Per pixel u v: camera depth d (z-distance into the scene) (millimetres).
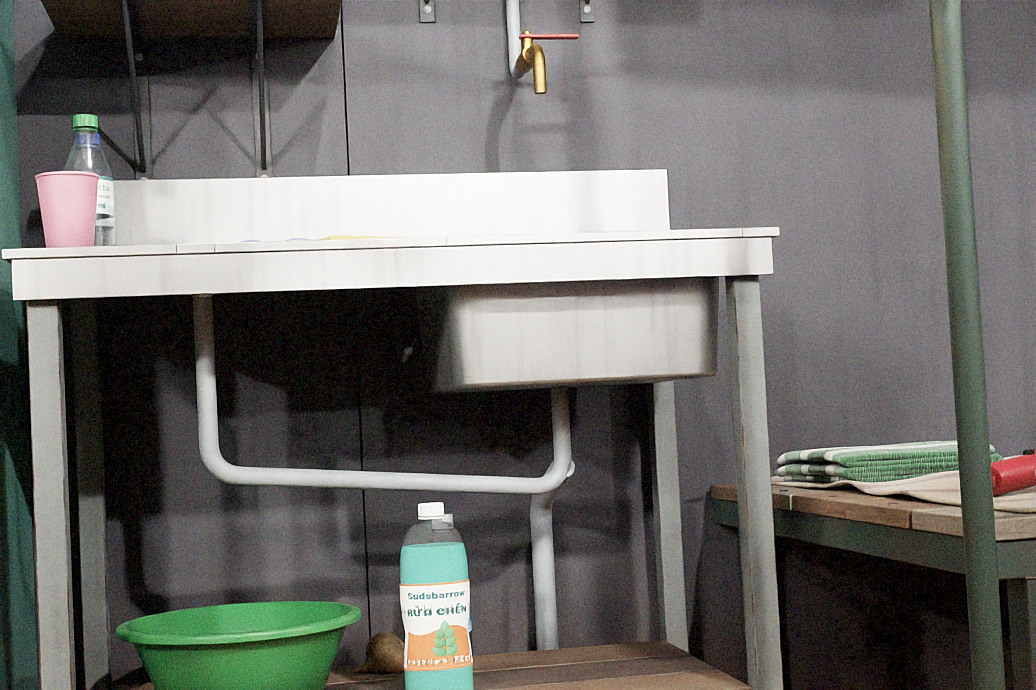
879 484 1935
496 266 1788
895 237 2418
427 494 2255
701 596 2325
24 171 2172
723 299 2358
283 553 2211
